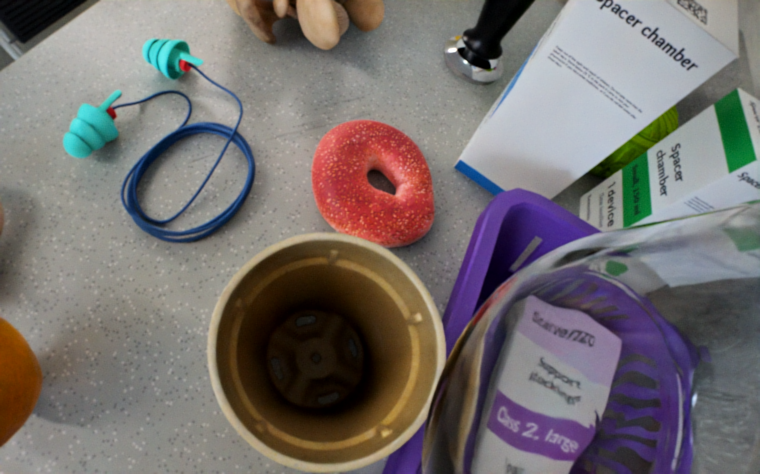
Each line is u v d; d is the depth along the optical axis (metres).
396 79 0.311
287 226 0.243
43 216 0.204
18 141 0.215
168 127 0.246
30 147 0.216
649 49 0.149
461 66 0.322
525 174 0.255
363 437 0.148
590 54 0.167
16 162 0.210
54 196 0.210
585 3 0.150
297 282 0.182
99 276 0.202
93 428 0.174
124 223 0.216
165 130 0.245
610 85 0.173
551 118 0.209
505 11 0.268
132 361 0.191
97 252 0.206
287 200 0.249
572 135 0.210
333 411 0.196
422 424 0.148
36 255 0.195
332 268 0.175
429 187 0.255
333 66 0.300
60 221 0.206
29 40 1.059
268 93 0.276
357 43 0.317
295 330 0.220
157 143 0.228
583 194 0.317
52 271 0.195
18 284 0.187
